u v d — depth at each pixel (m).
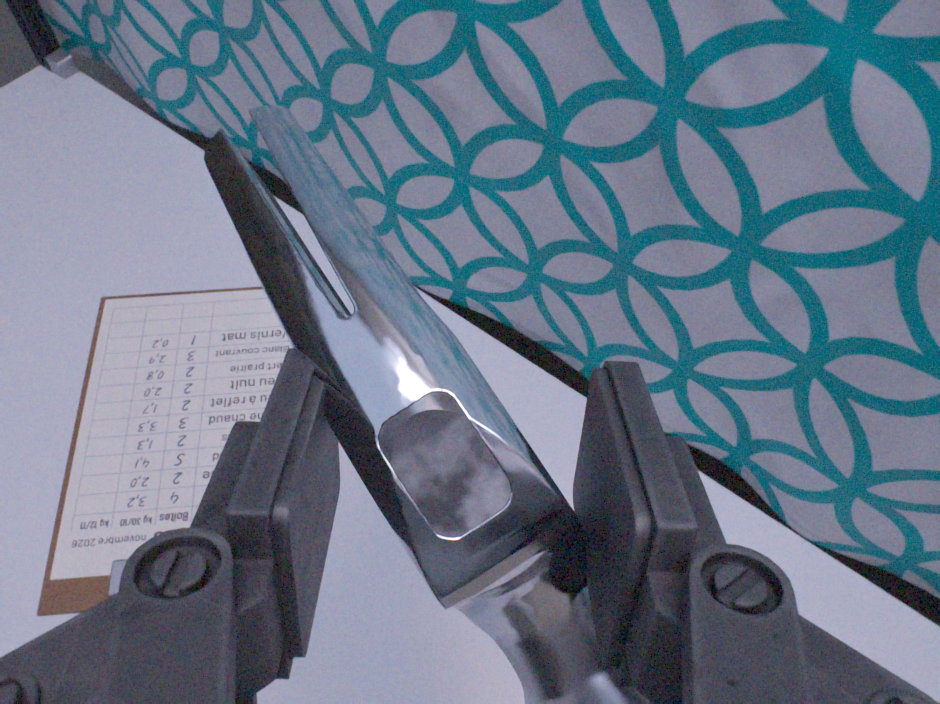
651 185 0.367
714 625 0.080
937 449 0.354
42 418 0.506
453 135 0.432
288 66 0.496
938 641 0.441
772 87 0.290
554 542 0.111
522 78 0.373
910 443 0.361
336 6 0.416
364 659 0.428
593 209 0.408
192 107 0.636
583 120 0.368
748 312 0.387
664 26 0.303
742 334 0.402
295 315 0.118
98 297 0.562
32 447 0.494
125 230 0.598
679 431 0.502
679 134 0.334
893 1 0.245
